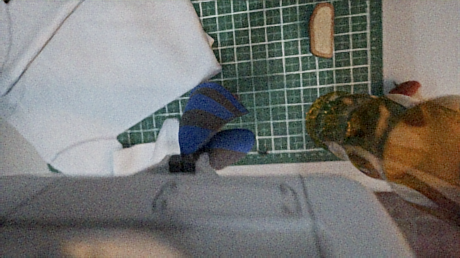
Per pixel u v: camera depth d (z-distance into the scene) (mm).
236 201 104
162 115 423
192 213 97
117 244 66
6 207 106
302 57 384
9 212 102
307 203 101
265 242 85
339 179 117
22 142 468
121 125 433
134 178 125
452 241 1201
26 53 423
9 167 478
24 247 87
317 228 90
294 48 384
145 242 70
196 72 390
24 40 431
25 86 449
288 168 410
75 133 445
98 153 444
